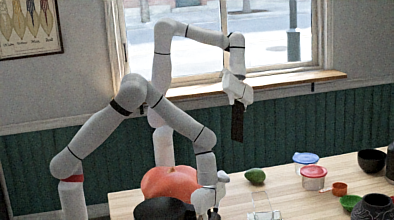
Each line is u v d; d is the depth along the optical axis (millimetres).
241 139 1901
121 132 3486
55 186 3494
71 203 1747
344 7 3598
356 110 3878
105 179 3566
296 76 3578
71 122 3378
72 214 1761
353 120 3901
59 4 3137
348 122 3894
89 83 3340
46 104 3314
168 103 1613
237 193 2061
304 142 3854
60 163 1679
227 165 3758
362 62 3773
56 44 3208
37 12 3118
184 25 2051
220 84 3503
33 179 3441
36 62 3215
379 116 3948
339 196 1954
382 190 1975
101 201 3613
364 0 3618
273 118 3727
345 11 3610
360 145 3989
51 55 3224
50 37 3186
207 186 1742
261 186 2107
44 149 3394
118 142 3503
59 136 3391
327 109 3813
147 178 1844
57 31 3185
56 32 3185
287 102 3714
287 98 3704
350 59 3740
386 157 2046
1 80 3195
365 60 3774
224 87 1871
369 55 3769
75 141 1642
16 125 3289
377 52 3777
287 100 3709
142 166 3601
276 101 3690
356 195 1873
